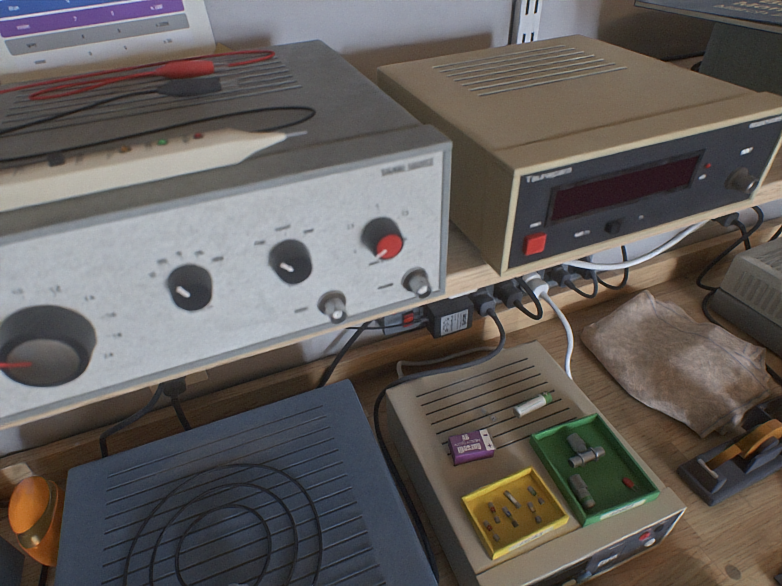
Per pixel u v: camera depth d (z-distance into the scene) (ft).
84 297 0.662
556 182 0.851
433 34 1.649
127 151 0.641
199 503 1.512
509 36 1.750
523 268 0.945
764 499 1.926
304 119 0.800
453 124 0.965
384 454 2.135
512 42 1.743
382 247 0.739
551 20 1.772
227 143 0.664
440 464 1.767
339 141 0.747
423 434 1.864
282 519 1.462
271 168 0.680
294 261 0.699
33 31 1.272
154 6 1.332
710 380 2.224
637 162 0.894
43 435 2.049
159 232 0.647
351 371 2.396
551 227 0.914
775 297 2.374
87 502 1.531
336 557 1.373
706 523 1.867
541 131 0.912
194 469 1.601
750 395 2.175
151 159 0.640
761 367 2.346
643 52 1.998
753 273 2.438
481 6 1.651
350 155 0.700
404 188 0.745
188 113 0.866
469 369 2.096
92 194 0.646
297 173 0.665
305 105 0.869
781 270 2.376
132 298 0.690
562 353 2.549
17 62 1.297
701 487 1.916
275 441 1.667
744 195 1.075
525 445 1.809
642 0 1.529
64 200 0.637
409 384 2.050
